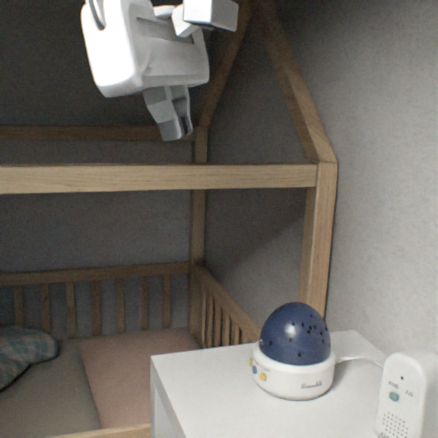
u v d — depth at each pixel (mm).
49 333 1622
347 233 1033
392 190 895
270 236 1378
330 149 1035
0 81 1582
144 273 1840
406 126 853
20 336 1547
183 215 1891
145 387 1354
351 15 985
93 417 1360
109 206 1791
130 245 1849
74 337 1813
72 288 1770
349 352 901
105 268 1789
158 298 1934
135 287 1893
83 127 1647
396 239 890
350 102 1004
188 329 1961
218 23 438
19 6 1550
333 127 1066
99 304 1817
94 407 1403
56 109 1658
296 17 1191
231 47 1473
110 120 1724
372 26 925
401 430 634
